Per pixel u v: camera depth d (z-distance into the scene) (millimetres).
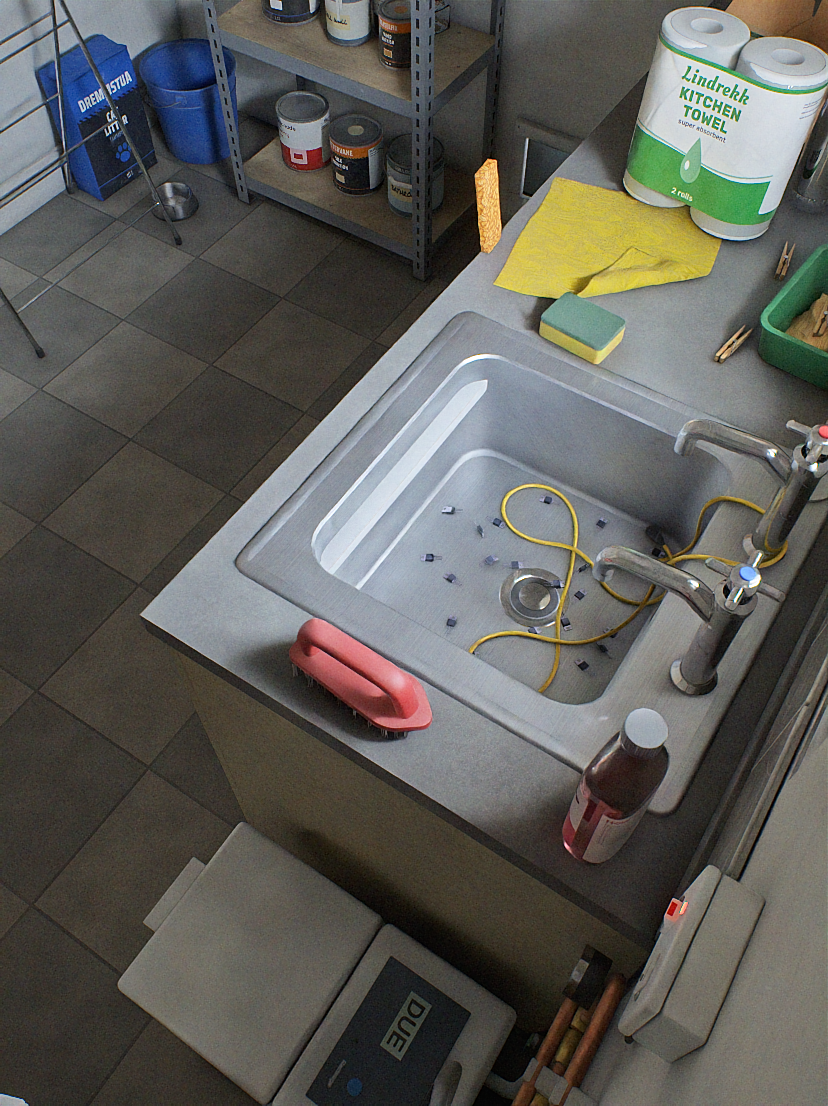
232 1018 1186
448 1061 1158
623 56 2287
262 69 2955
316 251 2753
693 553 1072
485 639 1199
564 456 1302
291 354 2523
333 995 1202
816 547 1078
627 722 707
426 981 1203
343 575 1201
